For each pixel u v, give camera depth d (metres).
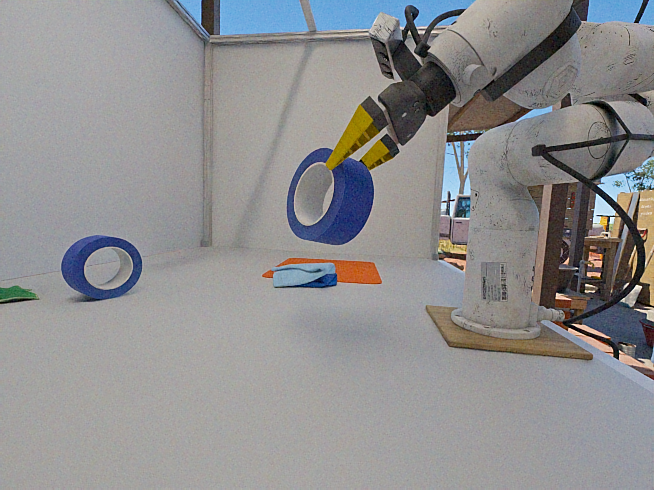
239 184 1.512
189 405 0.276
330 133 1.428
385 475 0.210
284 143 1.462
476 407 0.291
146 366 0.342
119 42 0.973
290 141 1.457
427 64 0.337
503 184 0.459
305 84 1.425
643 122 0.398
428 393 0.311
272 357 0.375
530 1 0.290
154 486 0.194
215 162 1.519
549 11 0.296
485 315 0.466
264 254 1.322
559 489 0.204
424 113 0.366
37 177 0.756
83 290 0.553
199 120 1.441
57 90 0.792
